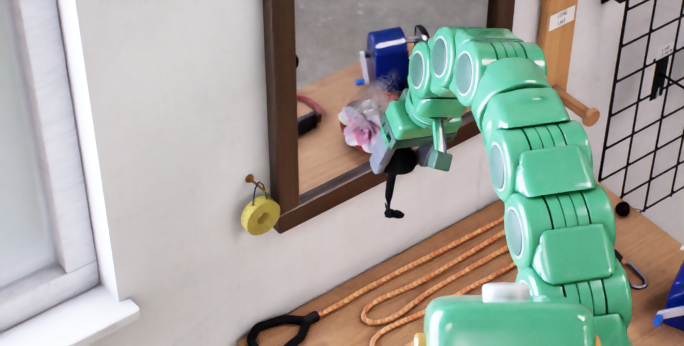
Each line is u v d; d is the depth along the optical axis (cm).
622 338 155.0
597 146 270.3
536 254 154.4
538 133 160.0
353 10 206.4
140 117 193.7
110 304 210.8
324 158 220.5
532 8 234.5
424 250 248.3
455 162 244.6
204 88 198.2
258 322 234.8
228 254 220.7
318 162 220.1
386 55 216.3
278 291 233.6
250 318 232.8
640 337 233.2
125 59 186.5
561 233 154.4
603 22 249.3
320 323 235.5
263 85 205.1
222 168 209.3
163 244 210.3
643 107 272.9
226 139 206.5
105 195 197.6
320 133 216.7
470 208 255.1
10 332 206.7
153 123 195.8
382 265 245.5
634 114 272.2
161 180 202.8
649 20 257.9
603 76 258.5
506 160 158.4
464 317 127.4
